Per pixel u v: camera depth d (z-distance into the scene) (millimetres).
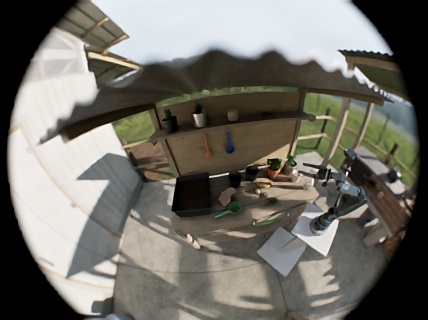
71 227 583
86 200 919
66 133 151
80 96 884
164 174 2612
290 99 789
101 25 589
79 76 777
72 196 726
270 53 120
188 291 812
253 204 852
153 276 937
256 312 526
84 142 1025
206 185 983
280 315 418
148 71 125
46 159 450
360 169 843
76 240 574
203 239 1202
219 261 1113
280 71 213
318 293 452
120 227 1375
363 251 494
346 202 381
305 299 467
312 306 355
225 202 897
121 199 1610
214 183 1093
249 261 1057
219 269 1029
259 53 131
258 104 806
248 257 1101
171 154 984
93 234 849
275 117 727
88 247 687
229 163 1107
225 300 705
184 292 799
